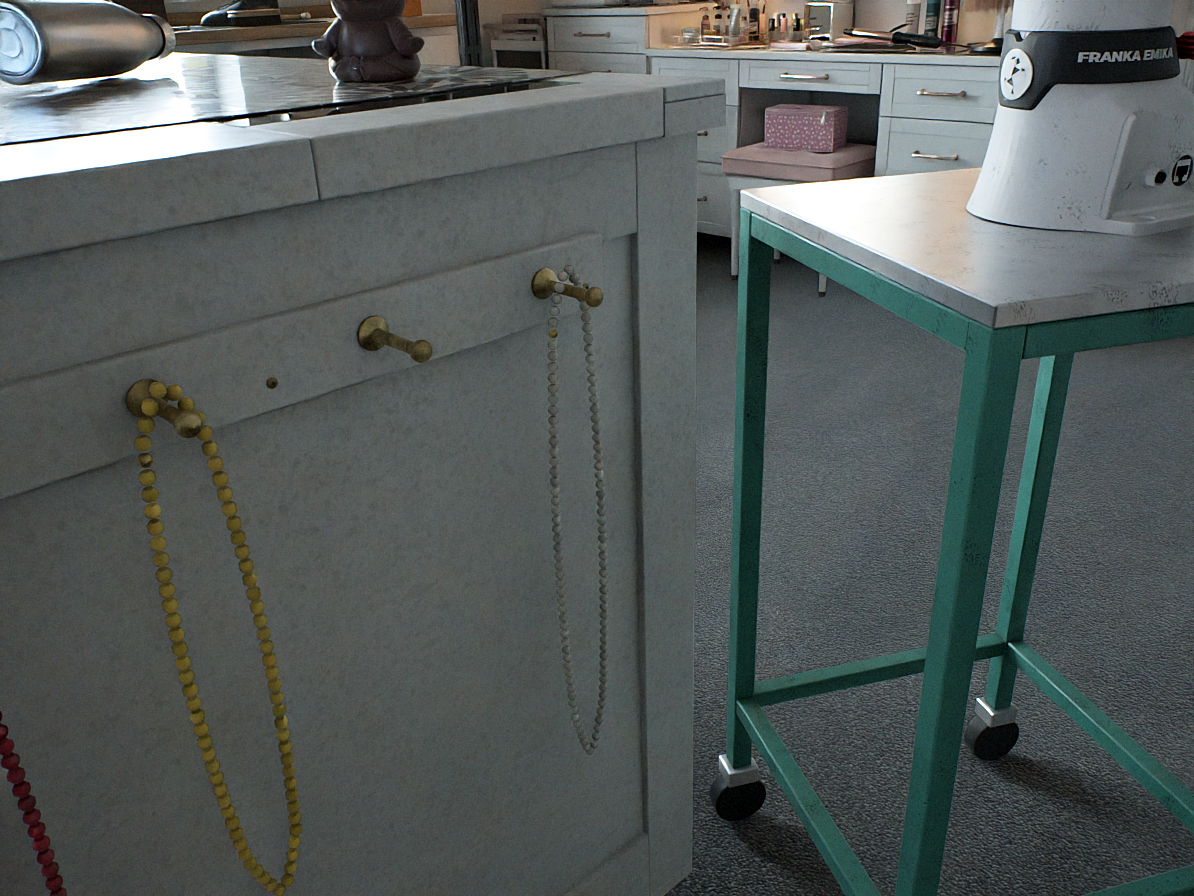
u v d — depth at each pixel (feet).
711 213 12.288
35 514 1.706
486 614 2.554
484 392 2.332
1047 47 2.411
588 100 2.198
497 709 2.691
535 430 2.485
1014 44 2.495
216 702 2.067
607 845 3.271
